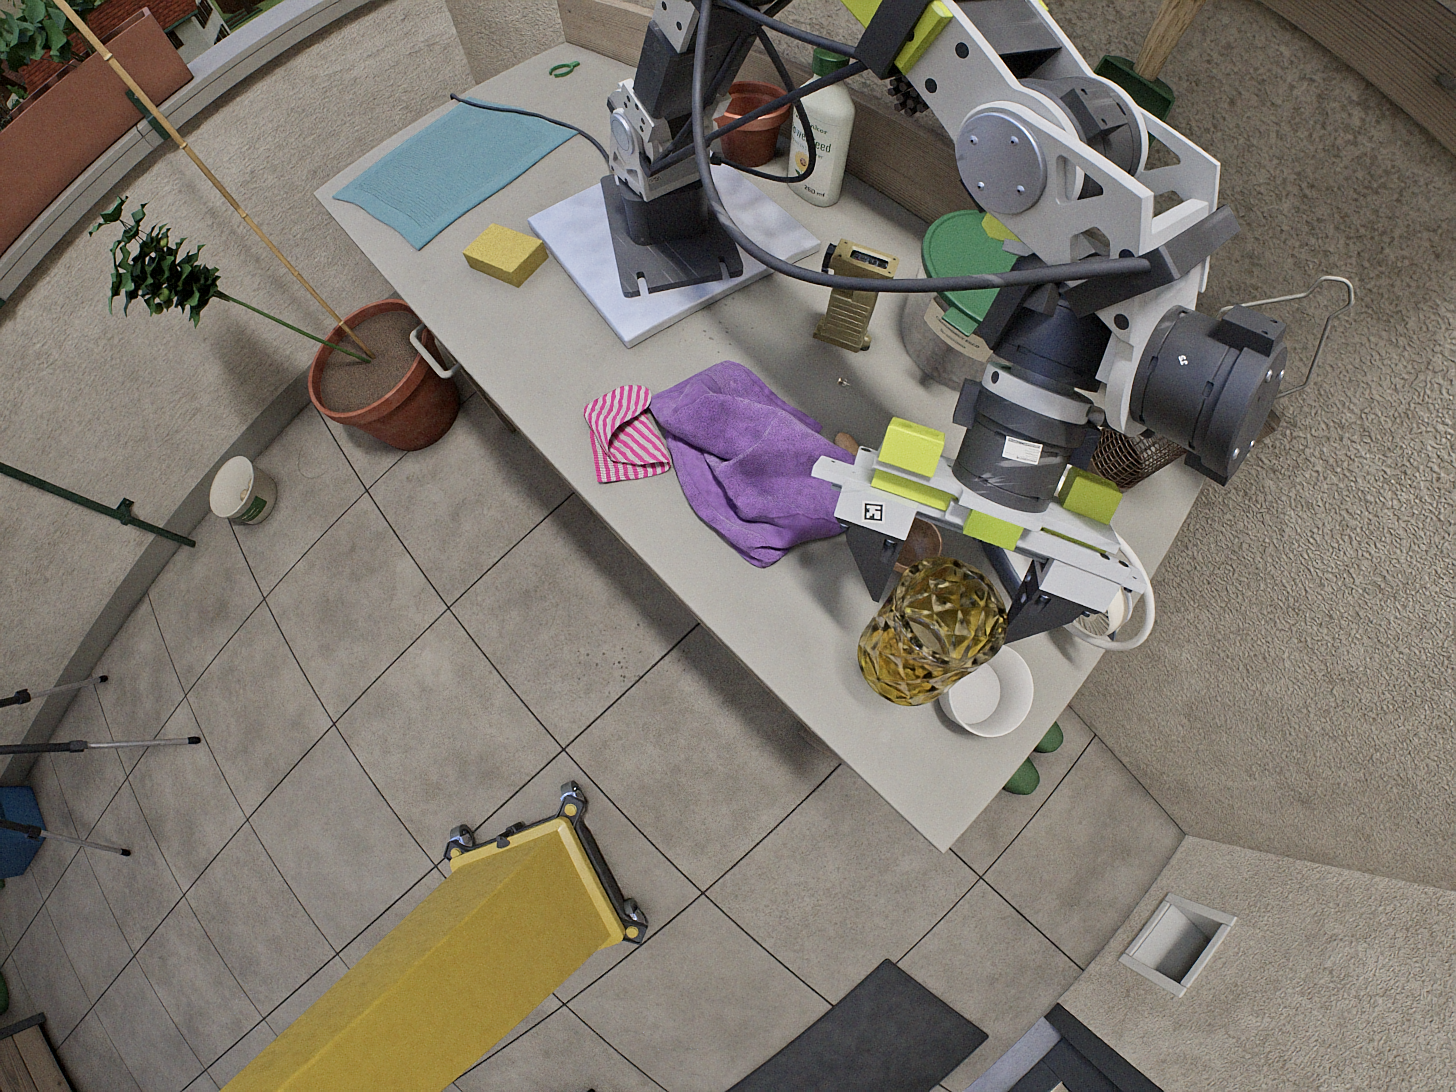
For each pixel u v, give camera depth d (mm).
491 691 1293
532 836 1064
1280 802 745
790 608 462
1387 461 322
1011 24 145
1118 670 990
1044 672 445
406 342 1238
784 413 448
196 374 1111
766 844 1200
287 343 1309
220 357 1146
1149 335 175
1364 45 147
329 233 1170
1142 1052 725
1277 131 242
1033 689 399
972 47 142
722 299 547
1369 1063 350
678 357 527
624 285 524
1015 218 178
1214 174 141
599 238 556
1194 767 953
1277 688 624
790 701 442
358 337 1250
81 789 1146
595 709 1284
